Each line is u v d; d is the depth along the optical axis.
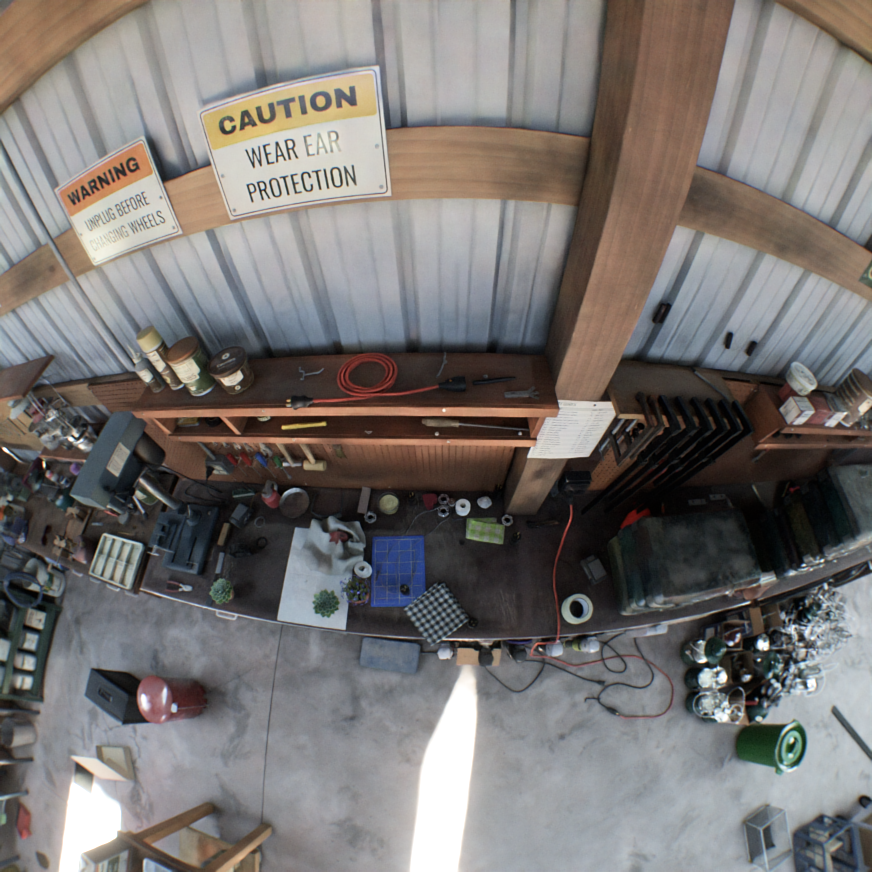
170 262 0.679
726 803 0.952
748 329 0.746
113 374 1.013
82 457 1.114
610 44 0.268
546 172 0.501
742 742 1.156
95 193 0.450
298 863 1.001
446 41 0.338
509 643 1.302
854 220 0.364
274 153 0.474
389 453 1.285
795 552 0.919
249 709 1.630
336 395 0.794
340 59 0.361
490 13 0.288
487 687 1.735
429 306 0.818
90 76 0.252
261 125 0.425
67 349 0.888
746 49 0.215
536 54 0.342
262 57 0.345
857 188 0.302
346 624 1.195
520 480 1.179
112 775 1.061
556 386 0.783
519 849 1.074
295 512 1.473
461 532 1.409
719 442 0.753
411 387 0.798
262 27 0.295
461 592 1.260
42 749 1.043
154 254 0.669
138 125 0.382
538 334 0.869
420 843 1.141
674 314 0.759
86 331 0.831
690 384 0.797
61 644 1.663
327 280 0.759
